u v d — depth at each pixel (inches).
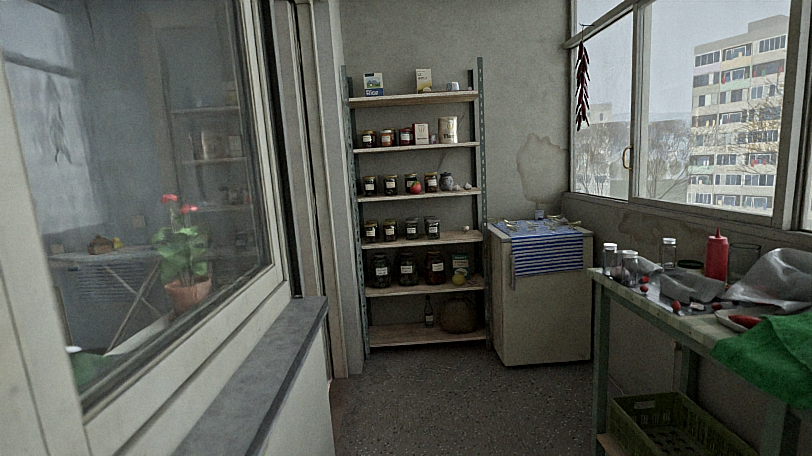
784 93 43.73
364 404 81.22
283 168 49.52
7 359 14.14
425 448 67.53
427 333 103.61
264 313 40.88
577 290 86.68
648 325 71.26
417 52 99.22
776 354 30.05
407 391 84.91
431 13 97.72
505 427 71.48
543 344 88.67
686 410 57.27
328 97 82.47
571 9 97.12
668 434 58.06
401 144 93.59
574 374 87.10
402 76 100.12
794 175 44.14
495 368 91.87
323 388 51.81
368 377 91.54
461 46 99.25
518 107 102.19
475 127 102.78
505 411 76.02
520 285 86.12
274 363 34.51
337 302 87.94
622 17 76.92
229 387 30.73
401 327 108.46
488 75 100.63
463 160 104.16
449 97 92.65
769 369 28.74
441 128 94.61
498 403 78.66
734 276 49.68
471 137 102.94
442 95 89.49
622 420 55.79
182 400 25.09
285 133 47.94
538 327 87.93
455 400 80.61
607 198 87.04
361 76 99.86
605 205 84.22
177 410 24.47
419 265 108.75
